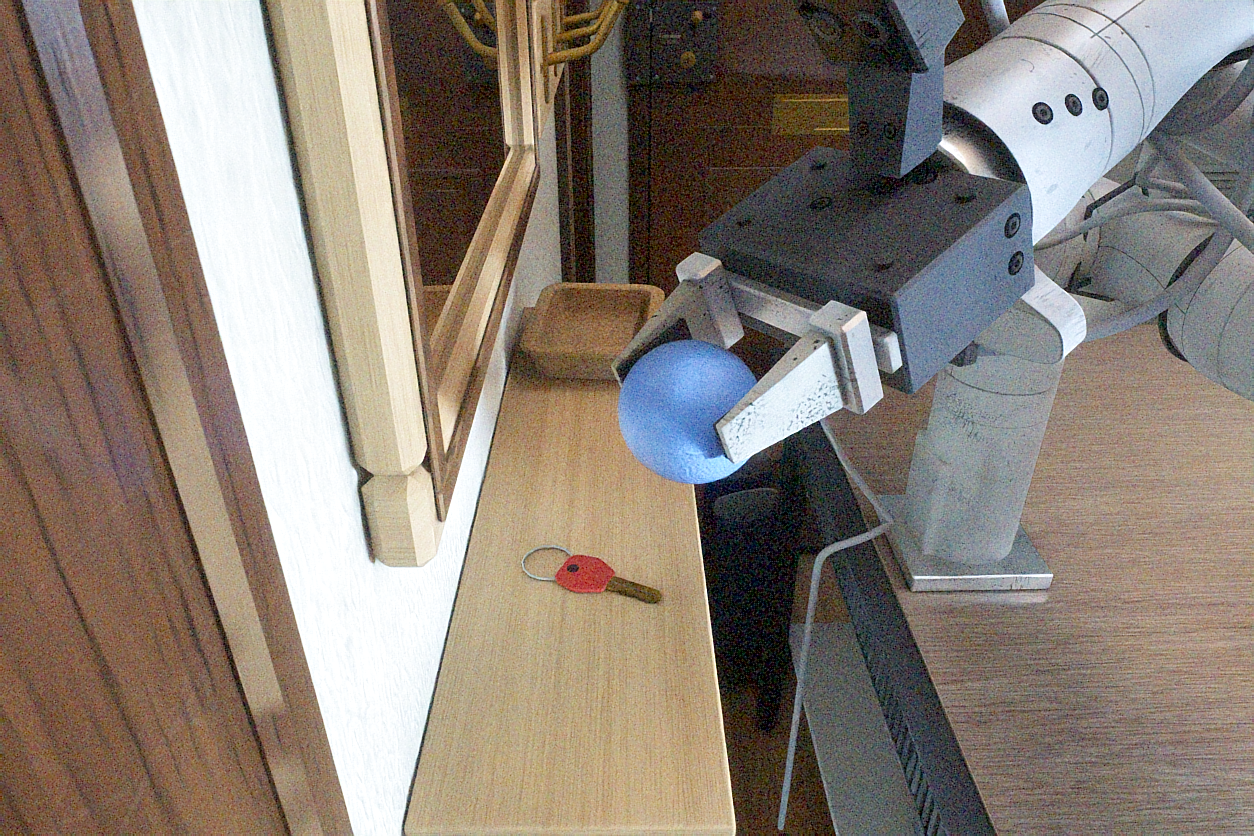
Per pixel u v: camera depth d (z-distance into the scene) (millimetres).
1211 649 709
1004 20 339
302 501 220
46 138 103
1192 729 641
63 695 105
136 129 113
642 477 499
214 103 174
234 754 152
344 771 252
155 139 118
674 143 2063
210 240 172
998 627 732
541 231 880
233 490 141
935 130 299
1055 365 682
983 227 275
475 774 332
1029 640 719
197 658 139
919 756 628
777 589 1416
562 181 1101
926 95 288
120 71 110
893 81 286
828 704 1353
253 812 159
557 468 507
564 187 1105
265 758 163
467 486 454
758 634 1688
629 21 1896
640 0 1881
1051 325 334
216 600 143
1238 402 1049
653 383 279
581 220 1944
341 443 251
